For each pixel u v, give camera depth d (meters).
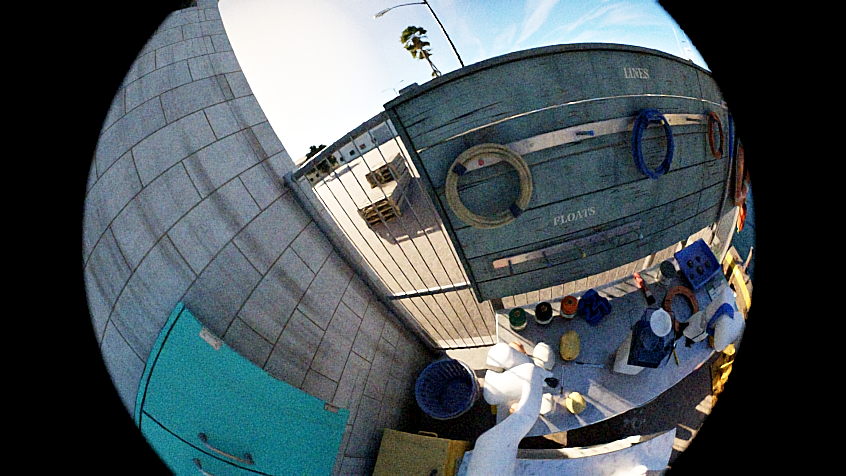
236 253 0.591
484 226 0.600
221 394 0.221
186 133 0.371
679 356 0.235
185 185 0.400
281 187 0.845
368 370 1.054
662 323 0.265
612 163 0.437
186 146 0.383
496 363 0.412
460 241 0.754
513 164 0.482
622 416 0.551
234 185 0.612
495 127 0.484
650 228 0.508
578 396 0.434
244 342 0.522
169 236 0.334
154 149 0.236
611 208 0.527
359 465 0.669
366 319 1.182
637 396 0.293
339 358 0.908
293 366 0.671
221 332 0.452
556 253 0.703
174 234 0.354
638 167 0.365
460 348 1.606
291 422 0.341
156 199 0.279
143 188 0.216
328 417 0.447
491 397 0.358
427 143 0.552
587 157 0.458
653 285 0.530
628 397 0.320
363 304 1.197
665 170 0.306
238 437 0.191
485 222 0.593
